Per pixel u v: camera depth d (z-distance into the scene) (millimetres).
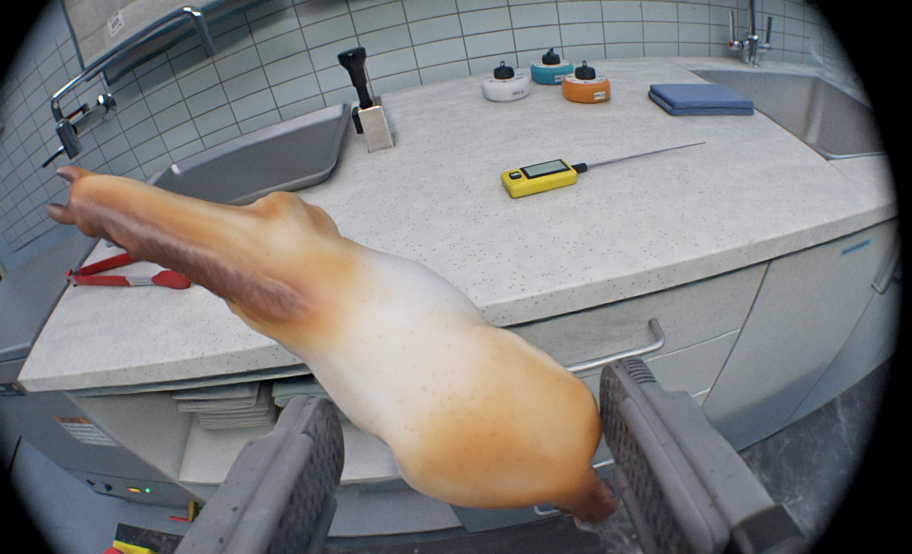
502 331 102
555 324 378
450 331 101
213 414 729
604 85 555
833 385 702
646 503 75
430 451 92
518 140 513
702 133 456
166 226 88
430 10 686
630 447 88
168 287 434
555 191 411
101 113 671
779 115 711
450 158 508
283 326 102
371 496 977
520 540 316
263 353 338
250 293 95
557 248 347
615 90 605
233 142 739
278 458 87
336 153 536
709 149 424
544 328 380
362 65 506
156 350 354
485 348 97
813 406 763
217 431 757
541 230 369
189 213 94
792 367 544
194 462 703
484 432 91
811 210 306
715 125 469
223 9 557
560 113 559
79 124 600
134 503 1116
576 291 317
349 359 102
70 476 1210
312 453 100
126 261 498
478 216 404
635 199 376
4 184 741
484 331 101
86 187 85
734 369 495
